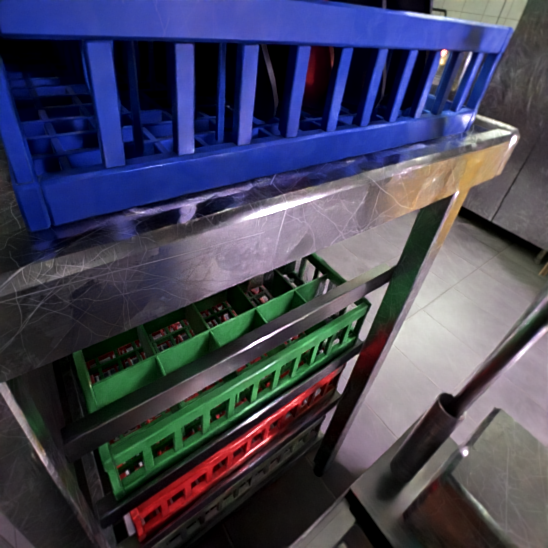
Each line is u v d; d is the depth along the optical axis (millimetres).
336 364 613
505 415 526
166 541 608
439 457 638
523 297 1649
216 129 257
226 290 656
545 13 1564
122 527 804
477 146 339
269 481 765
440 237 473
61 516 269
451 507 455
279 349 541
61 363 898
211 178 217
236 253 199
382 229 1999
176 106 182
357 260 1735
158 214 174
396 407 1124
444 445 657
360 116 280
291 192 209
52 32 133
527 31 1638
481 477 451
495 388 1222
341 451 996
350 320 583
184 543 679
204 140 268
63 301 147
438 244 484
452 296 1597
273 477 772
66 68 405
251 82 201
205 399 434
